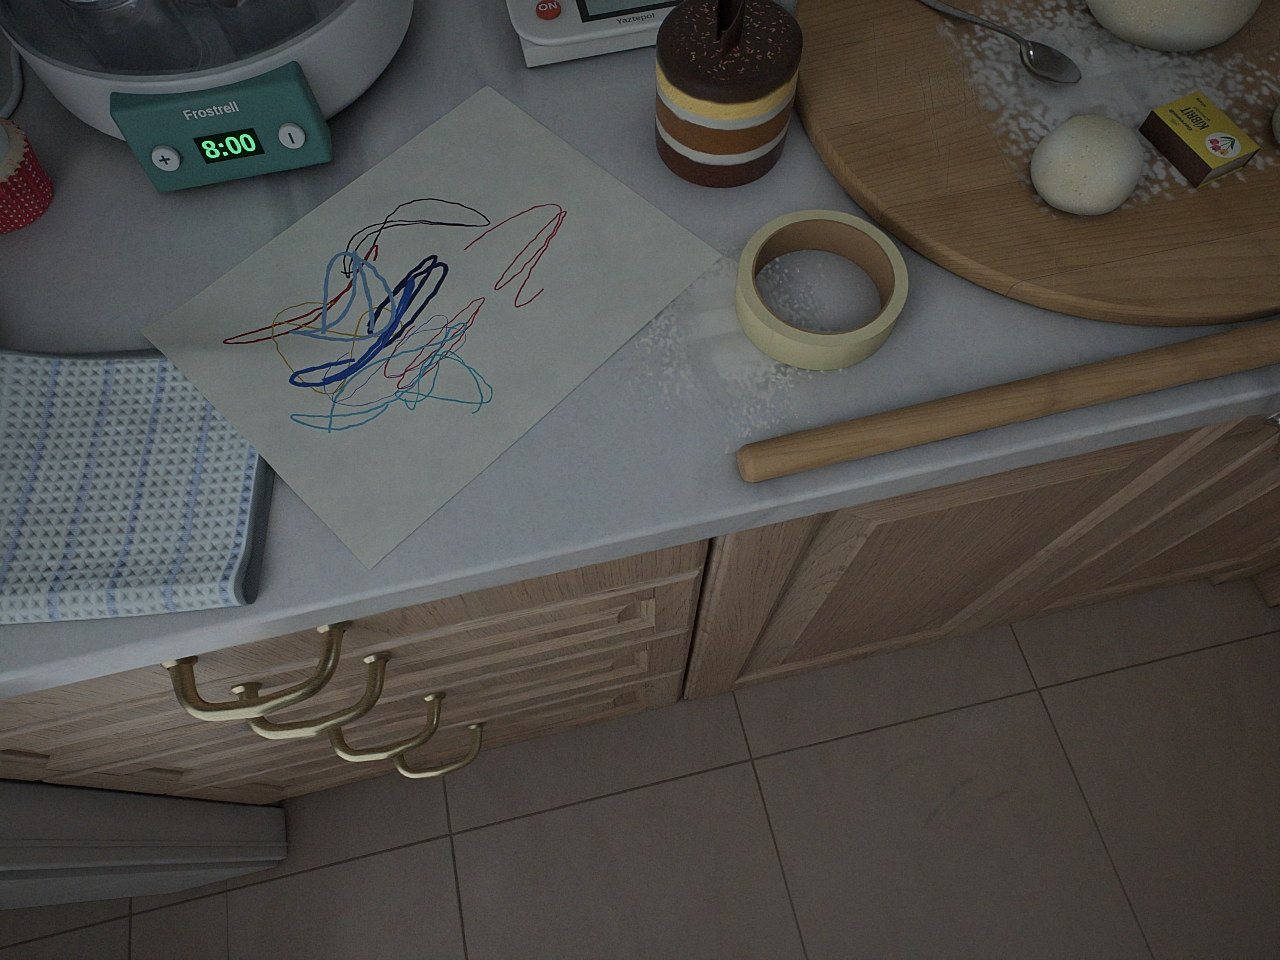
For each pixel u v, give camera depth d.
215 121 0.494
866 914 1.160
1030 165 0.511
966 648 1.305
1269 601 1.316
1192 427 0.485
